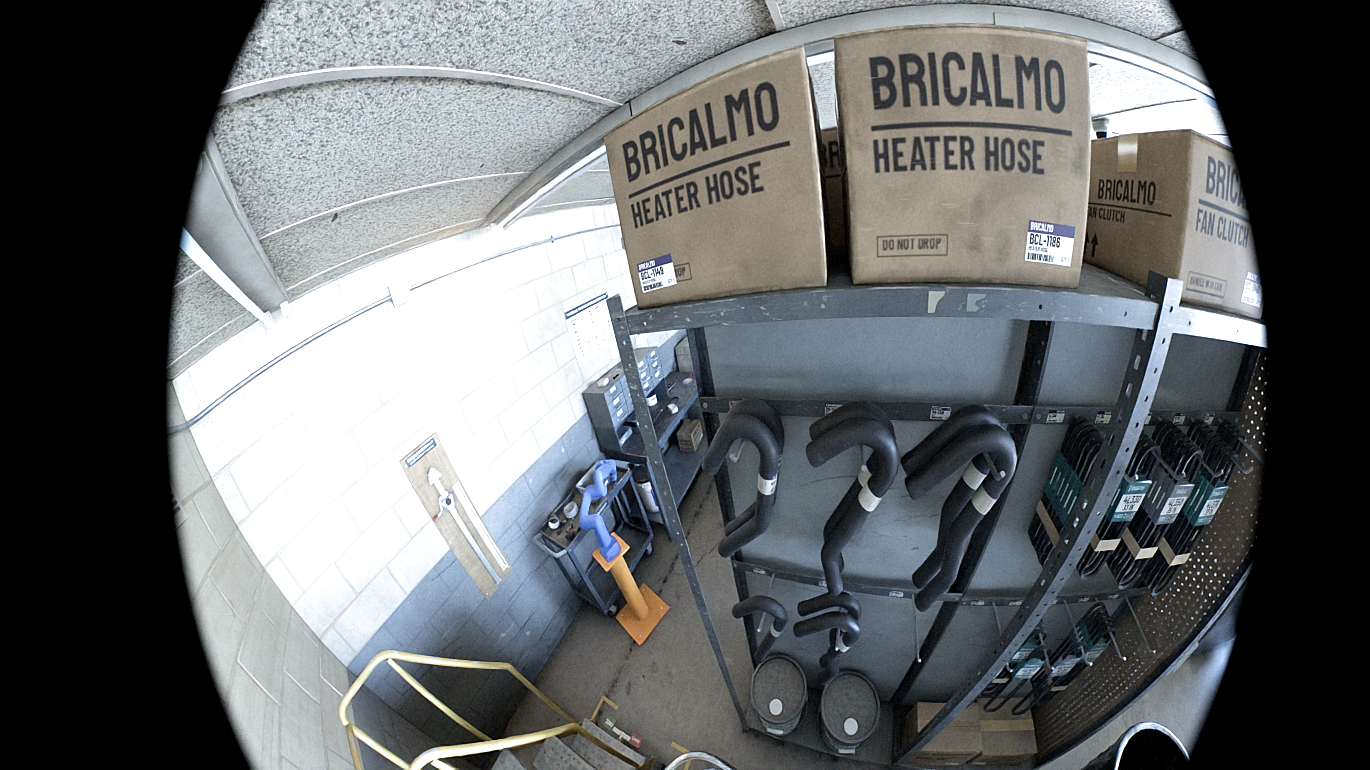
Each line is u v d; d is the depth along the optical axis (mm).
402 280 1058
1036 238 230
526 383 1902
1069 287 228
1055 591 350
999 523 645
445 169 680
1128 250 208
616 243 2722
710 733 1455
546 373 2065
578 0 363
